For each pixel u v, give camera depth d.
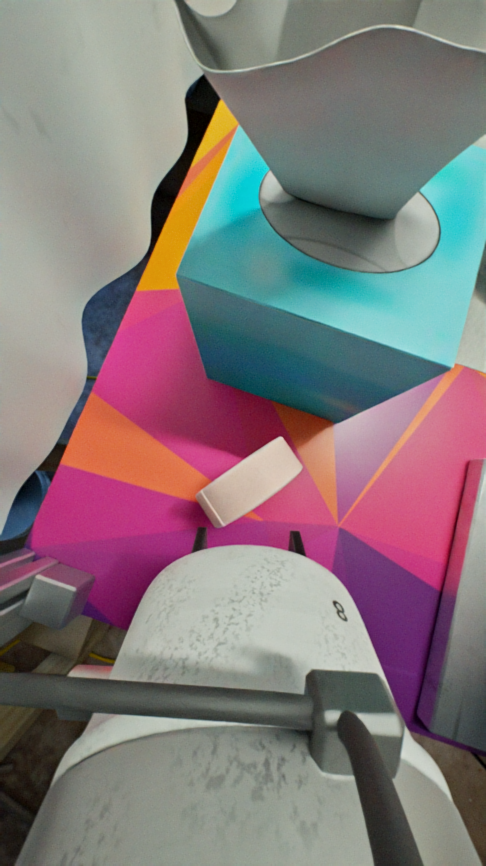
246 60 0.065
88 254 0.210
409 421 0.231
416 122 0.065
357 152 0.079
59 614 0.177
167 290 0.243
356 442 0.227
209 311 0.128
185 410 0.227
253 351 0.152
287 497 0.219
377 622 0.207
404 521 0.218
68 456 0.219
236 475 0.152
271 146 0.080
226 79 0.059
